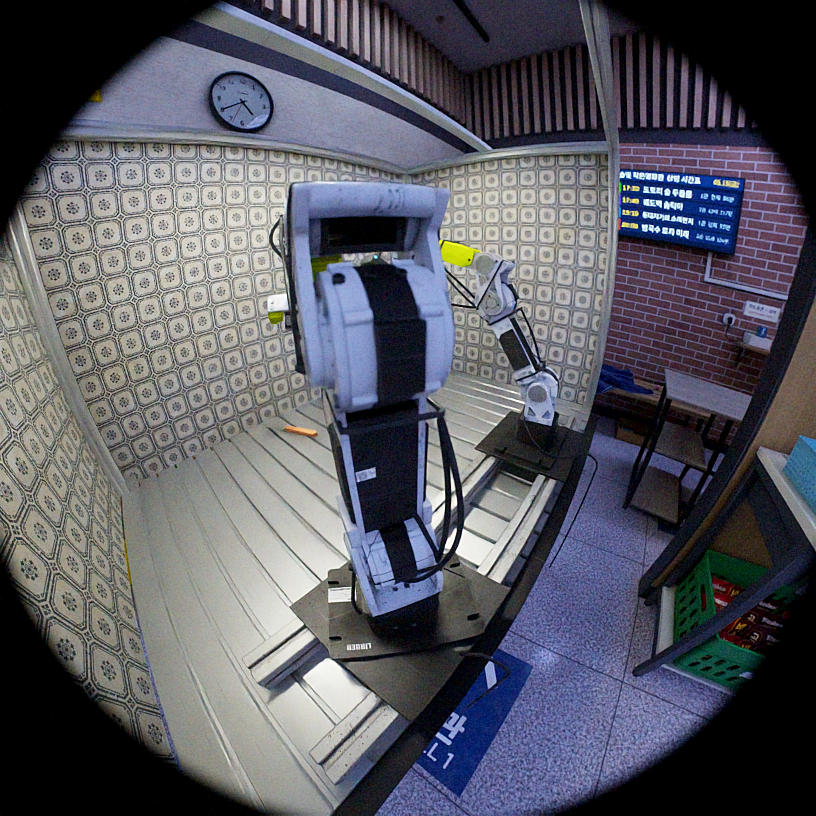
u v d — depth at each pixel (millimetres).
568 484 552
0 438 147
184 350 576
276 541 438
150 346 503
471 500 529
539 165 657
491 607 296
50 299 300
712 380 1579
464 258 514
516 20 1026
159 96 554
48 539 166
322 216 117
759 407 482
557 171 634
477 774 433
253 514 490
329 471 618
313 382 138
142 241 416
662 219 1407
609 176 533
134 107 514
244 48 666
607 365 2072
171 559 363
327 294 118
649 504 1281
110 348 426
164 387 553
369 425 159
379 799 130
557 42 1154
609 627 796
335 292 119
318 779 145
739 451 541
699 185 1130
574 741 469
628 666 635
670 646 509
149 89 518
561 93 1423
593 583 1002
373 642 253
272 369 796
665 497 1299
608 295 681
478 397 934
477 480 527
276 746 162
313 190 105
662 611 672
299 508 515
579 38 1067
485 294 518
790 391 399
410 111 1523
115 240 369
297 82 916
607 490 1527
